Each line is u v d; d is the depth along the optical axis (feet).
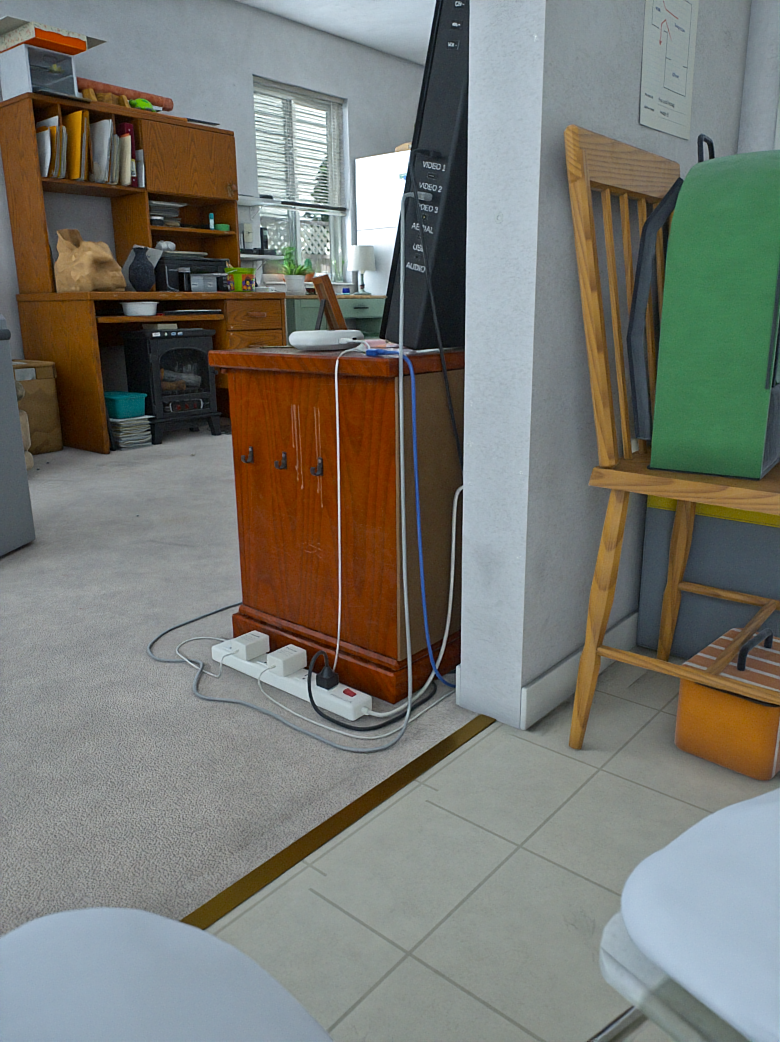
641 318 3.735
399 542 4.342
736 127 5.263
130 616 5.923
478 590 4.280
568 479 4.256
